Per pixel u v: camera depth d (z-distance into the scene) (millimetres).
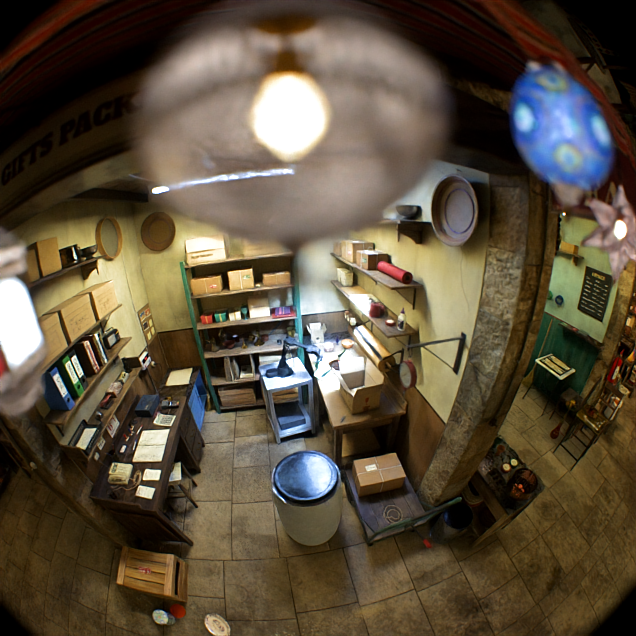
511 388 1151
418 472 1891
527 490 1169
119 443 1803
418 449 1902
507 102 517
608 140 81
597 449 1684
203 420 3241
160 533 1435
